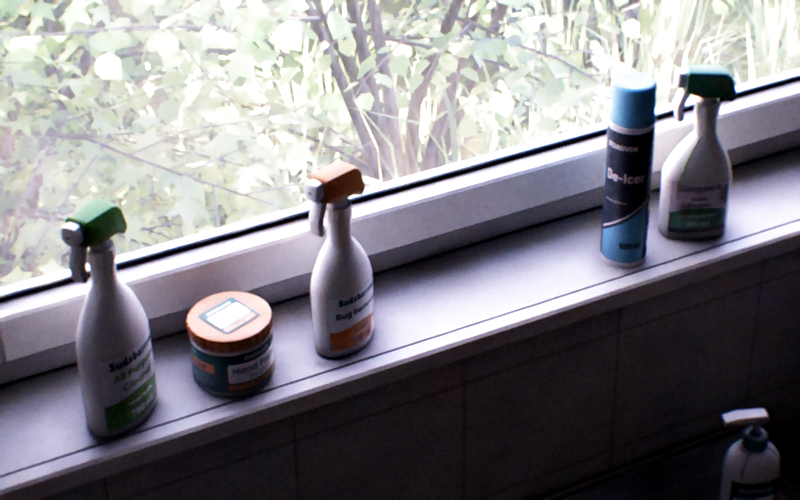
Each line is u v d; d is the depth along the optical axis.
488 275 2.028
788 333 2.240
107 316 1.692
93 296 1.692
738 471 2.071
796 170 2.247
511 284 2.008
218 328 1.795
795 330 2.245
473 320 1.940
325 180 1.757
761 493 2.087
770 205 2.164
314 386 1.831
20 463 1.723
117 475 1.785
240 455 1.859
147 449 1.750
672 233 2.087
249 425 1.804
